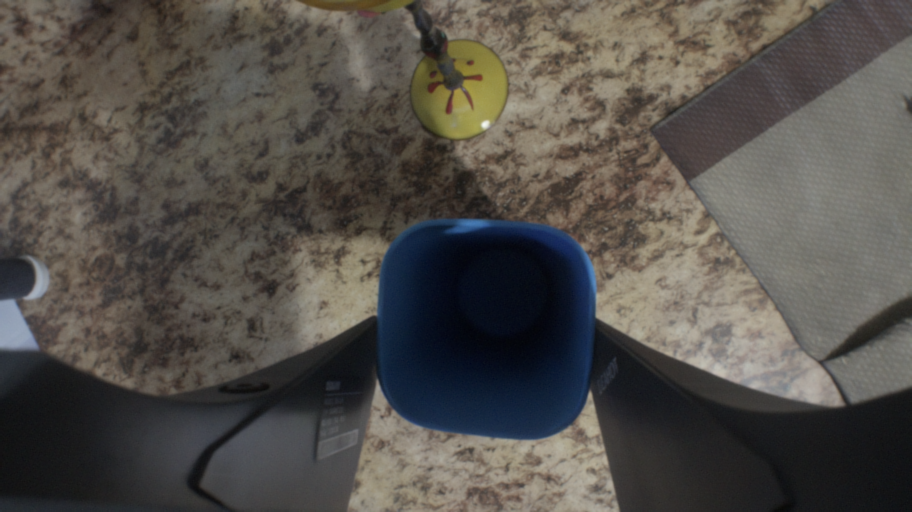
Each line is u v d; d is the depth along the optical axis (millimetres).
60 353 319
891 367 224
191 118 291
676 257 246
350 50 271
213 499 62
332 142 276
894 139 225
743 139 236
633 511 106
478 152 261
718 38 237
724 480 67
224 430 65
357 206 275
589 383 130
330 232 279
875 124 225
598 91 249
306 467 92
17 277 298
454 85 238
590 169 251
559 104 252
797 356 239
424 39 184
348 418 116
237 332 294
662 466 89
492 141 260
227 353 296
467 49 254
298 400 87
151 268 302
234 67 284
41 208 315
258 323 291
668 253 247
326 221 279
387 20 266
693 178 241
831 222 231
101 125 303
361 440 130
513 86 256
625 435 109
